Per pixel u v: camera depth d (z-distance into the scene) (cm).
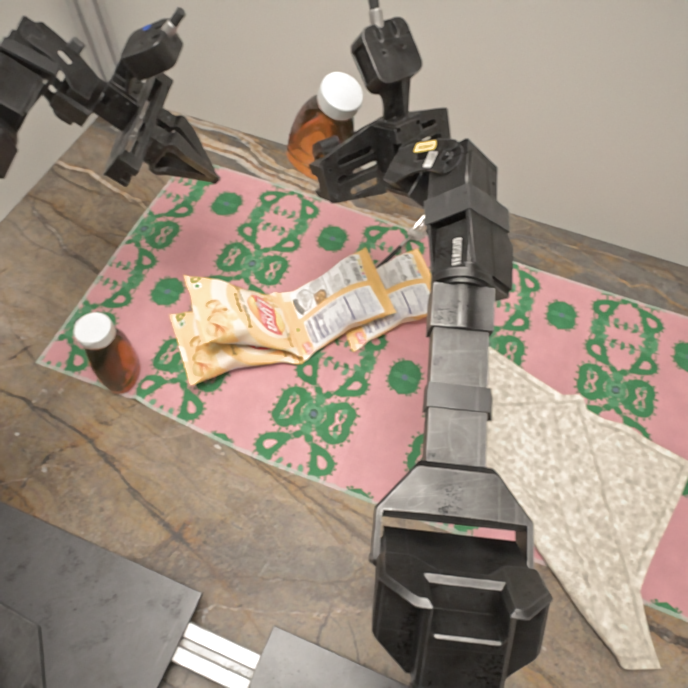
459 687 30.0
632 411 77.7
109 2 90.5
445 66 78.1
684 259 89.5
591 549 67.7
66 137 98.4
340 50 82.1
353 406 76.9
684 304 86.8
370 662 62.1
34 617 59.2
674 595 66.2
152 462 72.4
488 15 70.5
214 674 57.6
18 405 75.8
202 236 90.7
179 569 66.2
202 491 70.8
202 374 74.0
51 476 71.2
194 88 98.7
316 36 81.7
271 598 65.0
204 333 70.2
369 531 68.9
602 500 70.6
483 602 31.4
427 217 44.0
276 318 79.5
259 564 66.7
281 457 73.1
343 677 57.3
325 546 67.9
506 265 44.2
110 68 97.2
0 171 49.2
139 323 82.4
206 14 85.6
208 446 73.7
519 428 75.1
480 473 36.6
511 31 71.1
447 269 41.0
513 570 32.7
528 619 29.0
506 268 44.1
